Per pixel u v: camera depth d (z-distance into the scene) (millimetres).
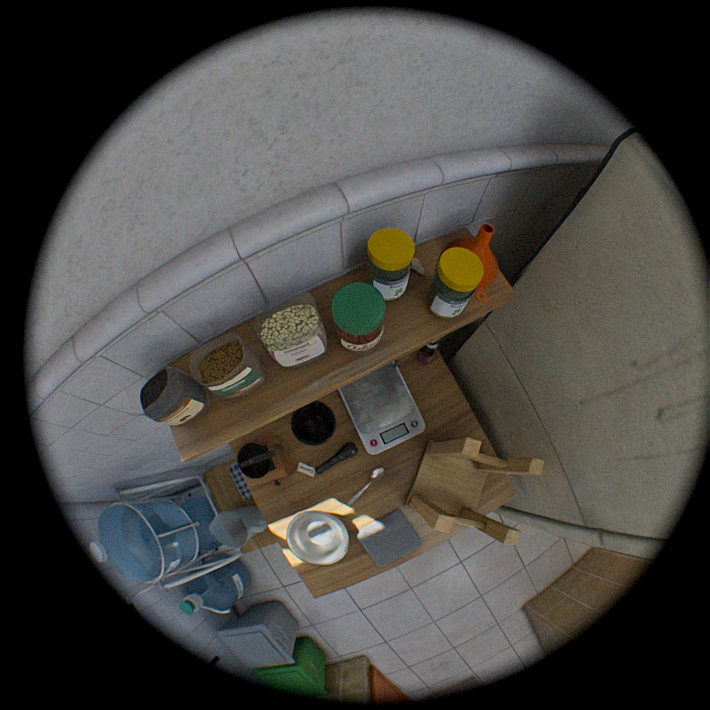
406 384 836
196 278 253
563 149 332
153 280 239
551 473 593
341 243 364
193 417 345
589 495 468
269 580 1367
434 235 450
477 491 732
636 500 331
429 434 798
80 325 221
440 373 847
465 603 1346
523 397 605
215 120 151
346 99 186
